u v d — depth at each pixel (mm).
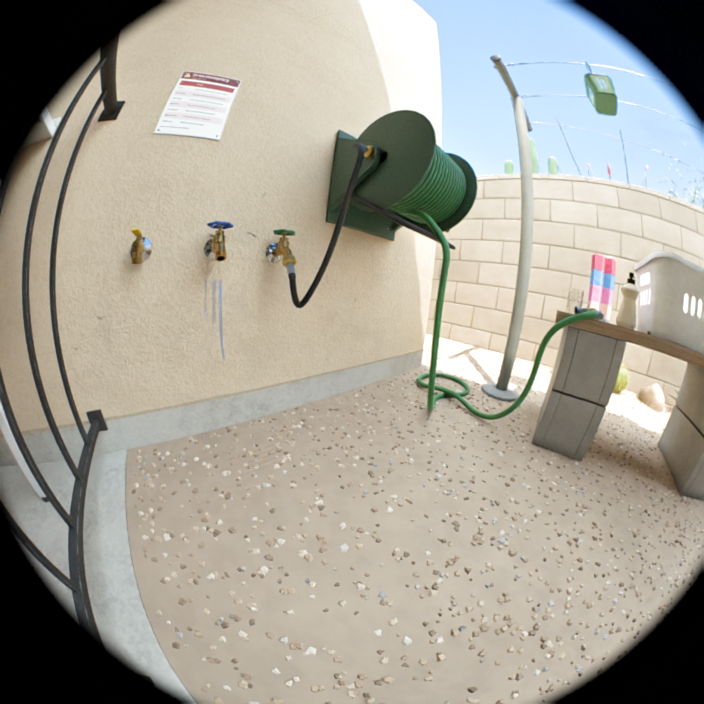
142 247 310
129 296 352
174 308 443
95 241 249
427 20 542
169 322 440
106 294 305
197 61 188
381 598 223
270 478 450
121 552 142
